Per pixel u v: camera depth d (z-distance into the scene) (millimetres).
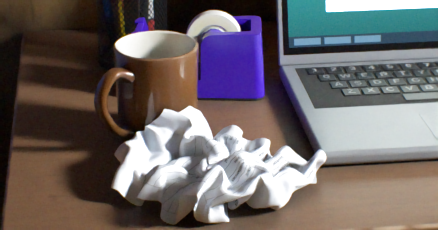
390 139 1043
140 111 1038
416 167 1025
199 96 1166
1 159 1436
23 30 1371
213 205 910
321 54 1220
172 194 965
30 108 1150
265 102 1164
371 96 1137
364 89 1150
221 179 918
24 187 990
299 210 951
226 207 954
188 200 921
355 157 1021
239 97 1165
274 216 941
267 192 920
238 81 1158
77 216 942
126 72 1020
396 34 1227
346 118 1087
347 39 1221
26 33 1358
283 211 949
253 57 1147
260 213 946
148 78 1021
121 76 1017
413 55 1232
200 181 909
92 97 1176
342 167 1025
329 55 1221
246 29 1188
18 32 1371
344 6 1217
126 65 1026
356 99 1130
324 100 1127
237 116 1131
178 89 1033
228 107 1152
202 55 1148
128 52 1077
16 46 1378
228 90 1162
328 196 974
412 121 1081
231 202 946
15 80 1396
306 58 1218
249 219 937
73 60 1275
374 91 1144
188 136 1026
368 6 1220
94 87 1201
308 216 941
